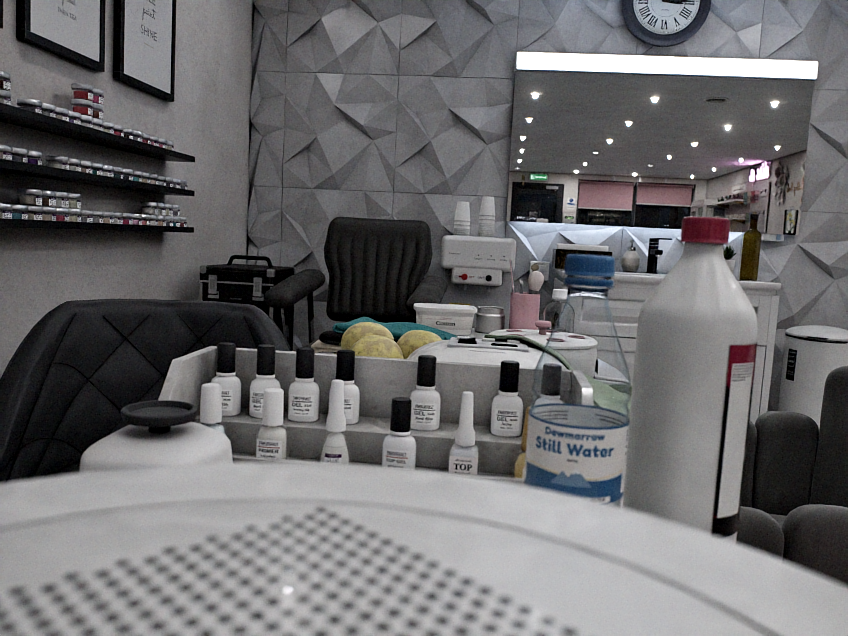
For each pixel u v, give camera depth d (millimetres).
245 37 3352
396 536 189
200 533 185
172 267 2749
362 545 182
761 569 181
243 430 700
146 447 525
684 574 176
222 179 3186
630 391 1053
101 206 2233
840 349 2962
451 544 186
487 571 172
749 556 189
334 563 171
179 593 154
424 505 214
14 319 1858
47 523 185
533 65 3279
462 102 3382
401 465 647
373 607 152
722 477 506
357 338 1251
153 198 2564
